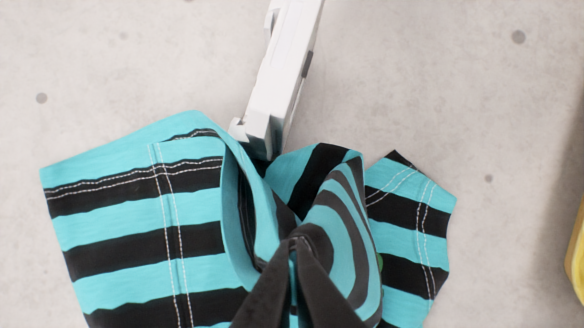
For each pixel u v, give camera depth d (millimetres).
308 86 289
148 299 257
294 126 287
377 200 282
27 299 272
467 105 292
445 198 270
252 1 293
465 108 292
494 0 299
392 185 280
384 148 288
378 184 281
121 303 254
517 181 289
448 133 290
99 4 289
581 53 298
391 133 289
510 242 285
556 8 300
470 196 287
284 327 85
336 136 287
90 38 287
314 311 78
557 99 294
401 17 295
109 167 278
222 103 286
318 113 288
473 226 285
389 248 273
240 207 195
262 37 291
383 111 290
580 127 293
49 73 284
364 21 294
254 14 292
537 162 290
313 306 79
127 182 275
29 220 276
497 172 289
